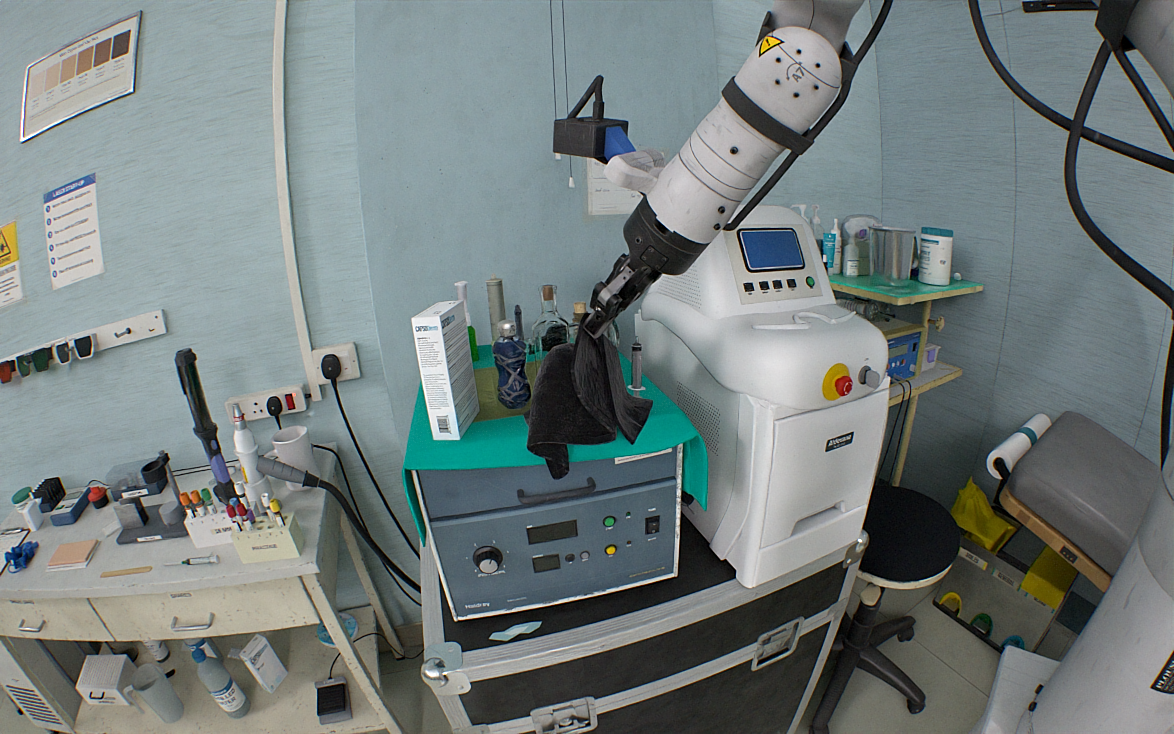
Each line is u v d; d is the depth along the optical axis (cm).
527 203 105.1
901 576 88.0
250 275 96.3
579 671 62.8
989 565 115.7
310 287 103.6
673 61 107.9
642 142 111.4
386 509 126.8
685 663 70.0
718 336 65.5
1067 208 99.6
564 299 115.2
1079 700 11.2
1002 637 107.8
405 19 81.6
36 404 71.8
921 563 87.2
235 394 101.5
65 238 68.4
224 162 85.7
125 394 86.8
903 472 183.5
